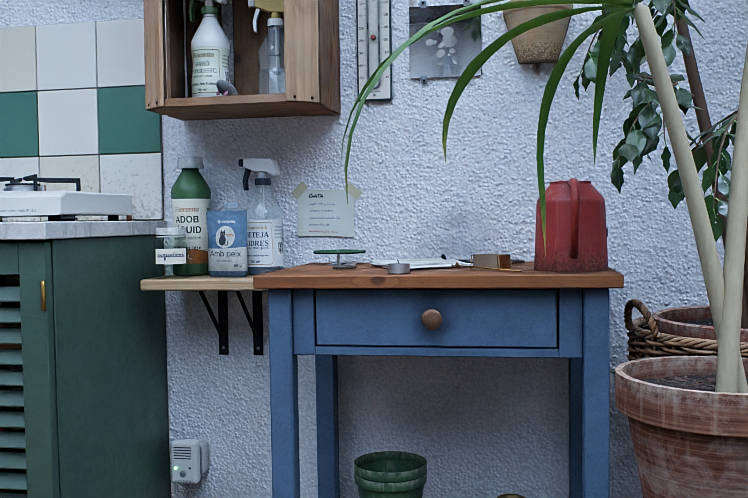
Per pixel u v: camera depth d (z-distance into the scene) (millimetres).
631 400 835
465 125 1680
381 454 1608
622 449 1654
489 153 1675
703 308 1496
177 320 1808
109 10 1804
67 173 1825
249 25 1737
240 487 1798
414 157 1701
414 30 1682
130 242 1639
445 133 931
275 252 1676
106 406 1535
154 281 1596
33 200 1427
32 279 1346
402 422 1730
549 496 1683
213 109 1603
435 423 1717
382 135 1710
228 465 1801
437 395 1715
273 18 1611
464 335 1313
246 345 1781
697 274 1615
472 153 1681
